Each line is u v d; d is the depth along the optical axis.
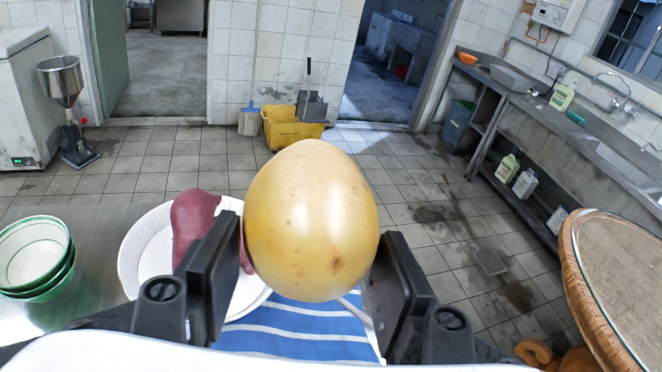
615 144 1.746
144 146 2.081
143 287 0.068
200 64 3.577
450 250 1.851
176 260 0.429
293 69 2.374
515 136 2.047
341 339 0.465
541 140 1.838
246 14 1.999
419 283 0.085
